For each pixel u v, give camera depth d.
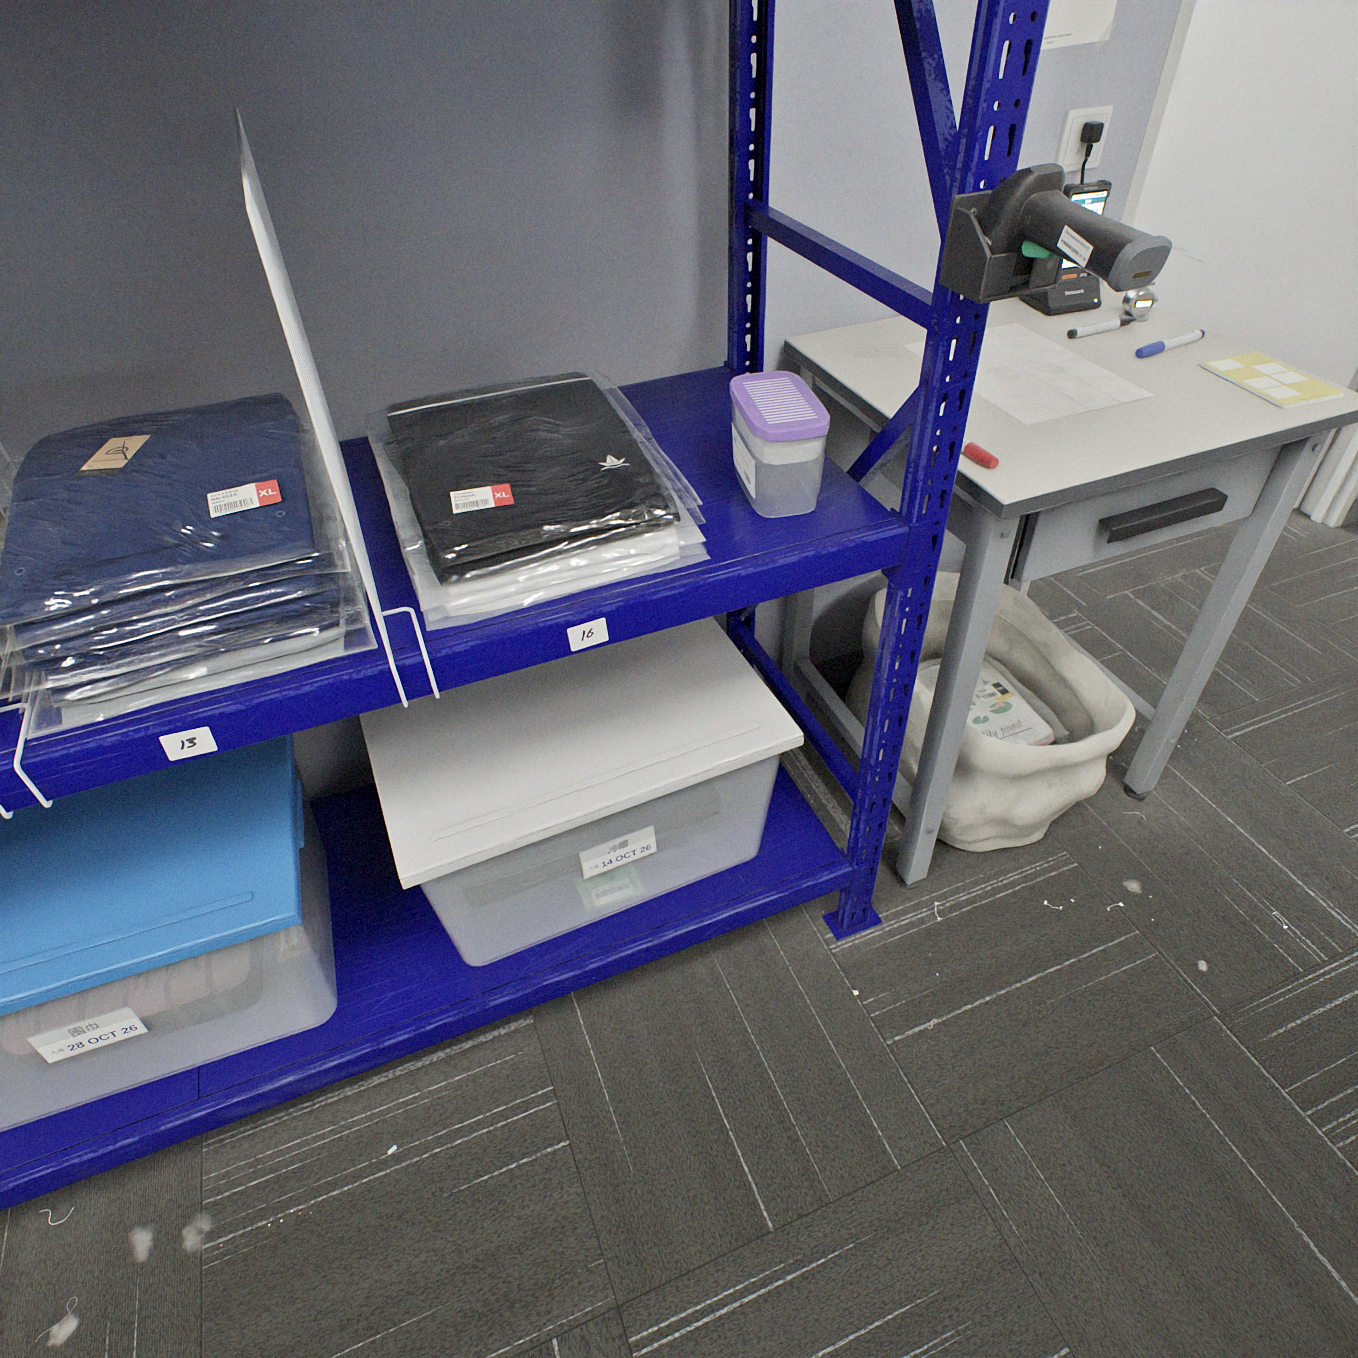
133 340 1.073
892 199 1.334
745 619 1.672
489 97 1.059
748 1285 1.142
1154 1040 1.365
